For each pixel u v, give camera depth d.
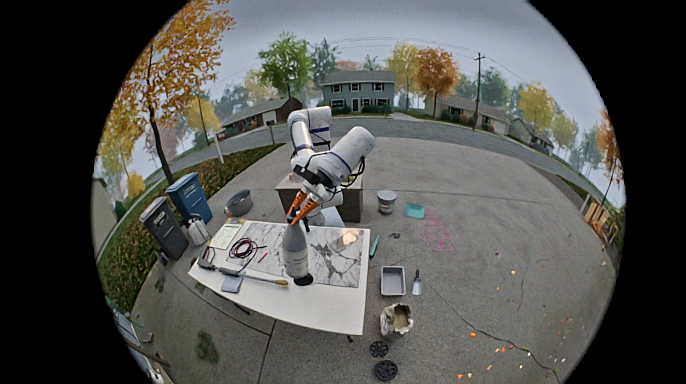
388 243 1.816
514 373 0.374
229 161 5.441
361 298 0.626
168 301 0.824
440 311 1.123
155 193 4.371
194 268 0.657
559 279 0.848
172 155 23.106
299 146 0.587
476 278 1.316
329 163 0.438
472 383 0.510
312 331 1.047
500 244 1.618
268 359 0.785
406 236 1.889
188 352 0.493
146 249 1.335
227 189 3.203
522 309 0.858
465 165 3.900
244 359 0.721
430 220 2.100
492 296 1.106
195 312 0.906
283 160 4.461
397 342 0.962
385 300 1.275
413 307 1.195
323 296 0.634
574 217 1.698
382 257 1.662
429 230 1.948
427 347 0.888
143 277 0.805
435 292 1.282
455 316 1.055
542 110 9.481
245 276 0.654
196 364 0.441
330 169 0.436
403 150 4.752
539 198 2.529
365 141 0.461
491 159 4.739
